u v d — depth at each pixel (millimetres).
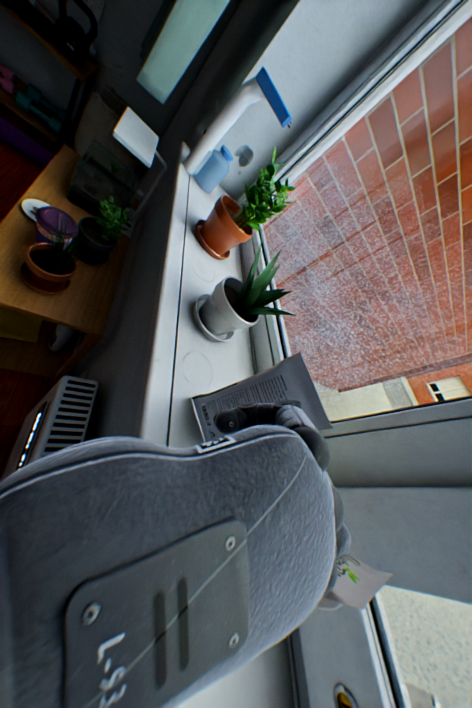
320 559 73
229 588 56
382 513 257
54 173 708
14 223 563
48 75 1272
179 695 53
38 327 860
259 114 648
